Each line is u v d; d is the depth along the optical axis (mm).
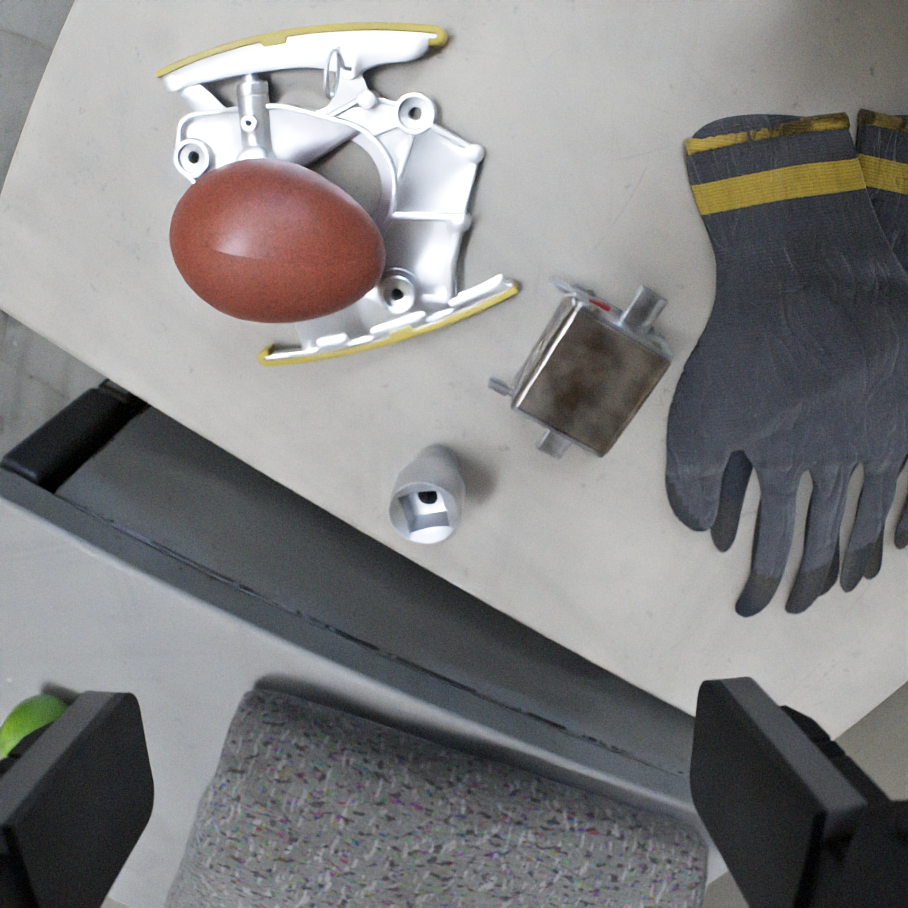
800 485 320
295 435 336
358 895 350
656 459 322
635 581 355
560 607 367
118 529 403
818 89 241
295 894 344
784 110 247
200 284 238
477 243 286
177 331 317
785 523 312
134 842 93
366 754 372
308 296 240
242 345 317
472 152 261
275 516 482
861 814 63
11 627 422
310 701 402
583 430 287
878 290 258
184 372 326
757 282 270
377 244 246
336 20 249
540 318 298
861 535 314
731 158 252
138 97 268
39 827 68
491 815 373
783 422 291
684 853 395
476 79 255
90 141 278
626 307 277
